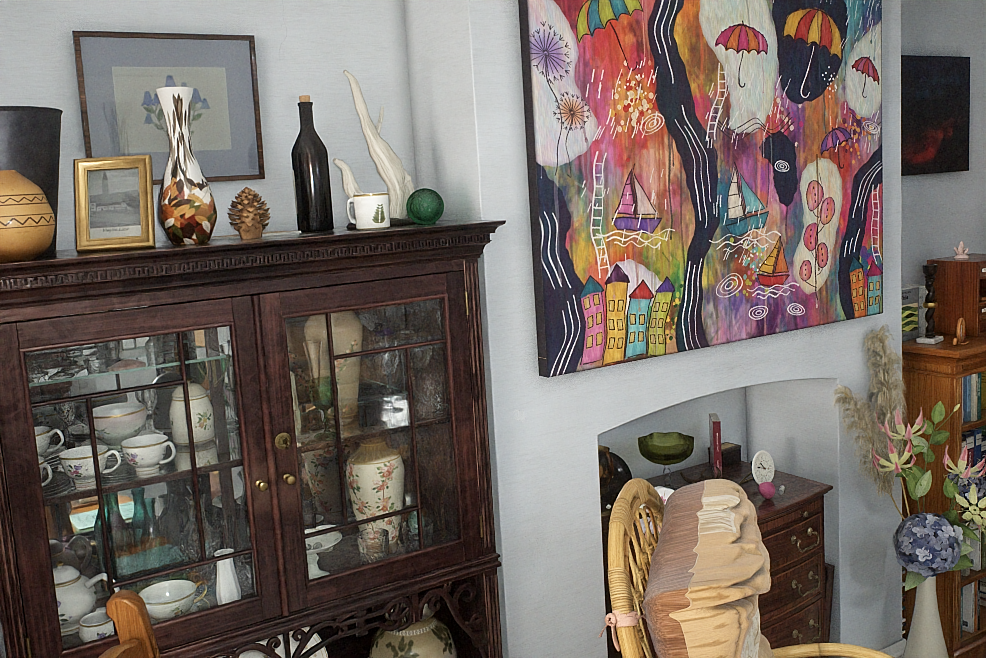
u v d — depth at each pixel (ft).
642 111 7.763
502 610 7.679
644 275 7.922
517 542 7.635
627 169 7.733
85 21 6.571
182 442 6.660
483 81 7.114
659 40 7.793
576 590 7.994
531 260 7.475
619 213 7.729
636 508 6.536
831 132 8.968
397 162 7.031
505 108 7.234
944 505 10.695
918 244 11.602
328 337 6.422
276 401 6.247
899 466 9.022
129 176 5.948
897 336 9.953
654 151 7.865
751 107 8.398
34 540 5.552
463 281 6.907
